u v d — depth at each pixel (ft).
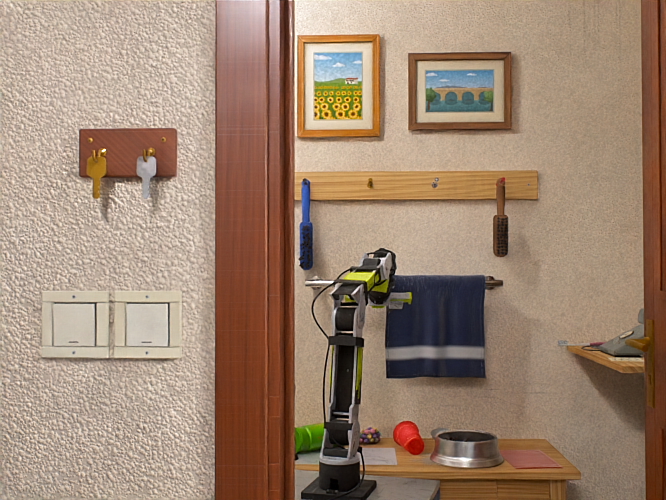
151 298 3.122
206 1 3.169
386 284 6.822
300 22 8.150
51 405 3.158
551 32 8.051
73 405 3.154
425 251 8.051
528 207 8.022
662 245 5.539
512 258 8.017
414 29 8.104
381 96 8.102
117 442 3.144
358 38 8.054
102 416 3.149
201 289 3.145
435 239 8.050
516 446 7.576
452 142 8.065
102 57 3.180
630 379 7.947
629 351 6.774
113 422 3.147
